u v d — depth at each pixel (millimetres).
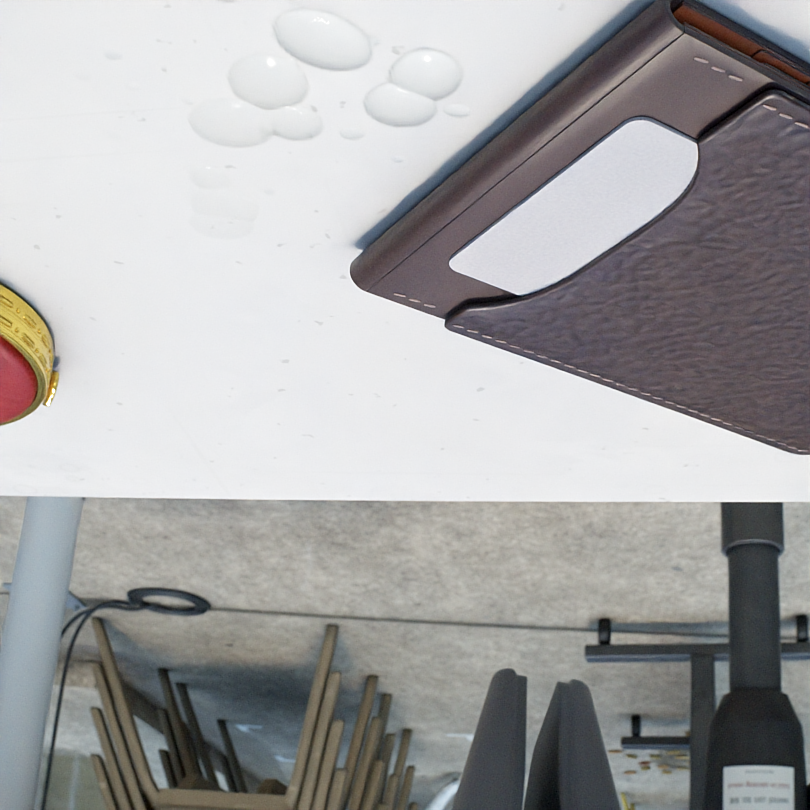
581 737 122
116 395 321
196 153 230
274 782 3081
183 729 3536
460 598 2860
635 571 2629
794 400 273
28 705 1370
